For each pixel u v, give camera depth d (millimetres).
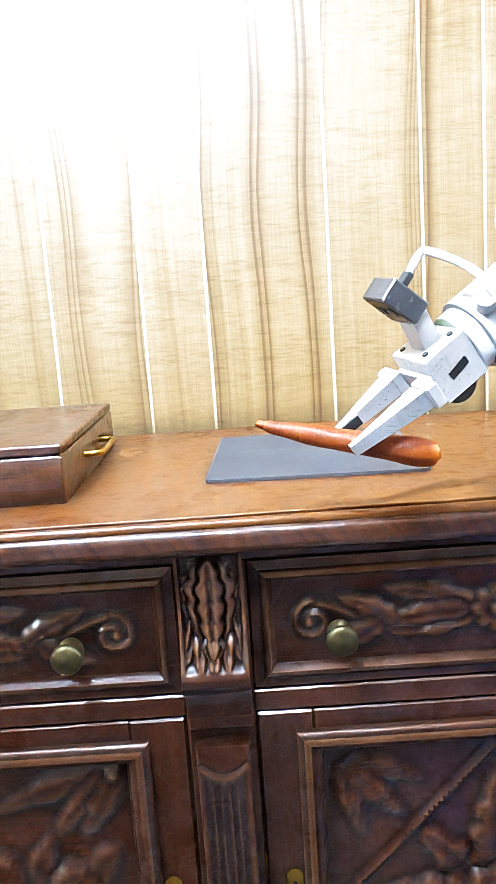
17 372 1237
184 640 783
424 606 806
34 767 823
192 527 739
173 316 1223
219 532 737
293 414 1254
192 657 779
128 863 868
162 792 840
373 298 674
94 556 738
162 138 1174
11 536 740
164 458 1037
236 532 737
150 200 1190
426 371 677
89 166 1180
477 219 1201
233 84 1161
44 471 827
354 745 821
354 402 1251
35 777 847
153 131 1172
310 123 1172
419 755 847
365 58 1156
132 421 1254
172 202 1191
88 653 816
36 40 1147
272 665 813
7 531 750
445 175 1188
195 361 1237
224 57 1154
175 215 1195
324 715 826
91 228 1197
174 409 1251
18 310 1219
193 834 850
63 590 794
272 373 1241
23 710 821
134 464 1012
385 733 817
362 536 737
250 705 805
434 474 849
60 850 863
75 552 737
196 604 777
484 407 1255
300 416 1255
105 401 1247
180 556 744
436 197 1194
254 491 830
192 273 1211
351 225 1200
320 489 819
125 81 1159
